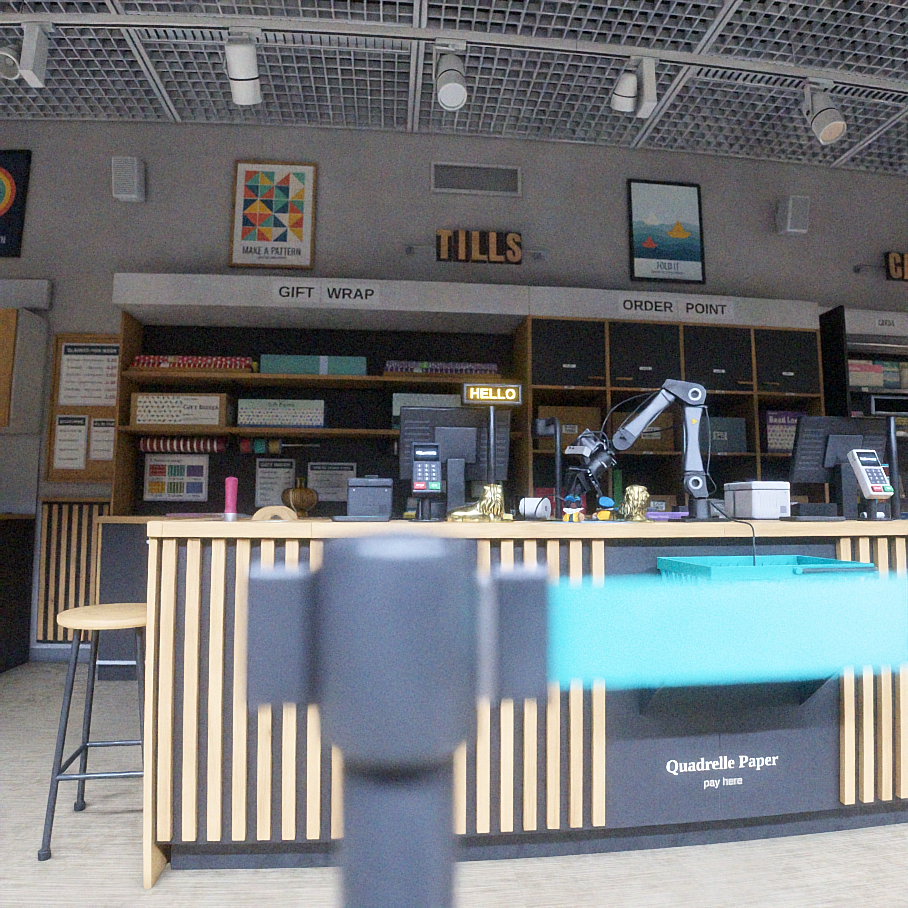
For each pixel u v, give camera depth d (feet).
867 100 11.744
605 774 5.158
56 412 11.991
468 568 0.846
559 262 13.329
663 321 11.873
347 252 12.899
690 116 12.756
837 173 14.234
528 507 6.548
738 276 13.718
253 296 11.149
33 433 11.904
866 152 13.559
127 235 12.488
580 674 0.924
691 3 9.577
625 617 0.938
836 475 6.824
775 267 13.832
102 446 12.004
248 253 12.655
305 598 0.878
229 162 12.831
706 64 7.867
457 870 0.862
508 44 7.613
